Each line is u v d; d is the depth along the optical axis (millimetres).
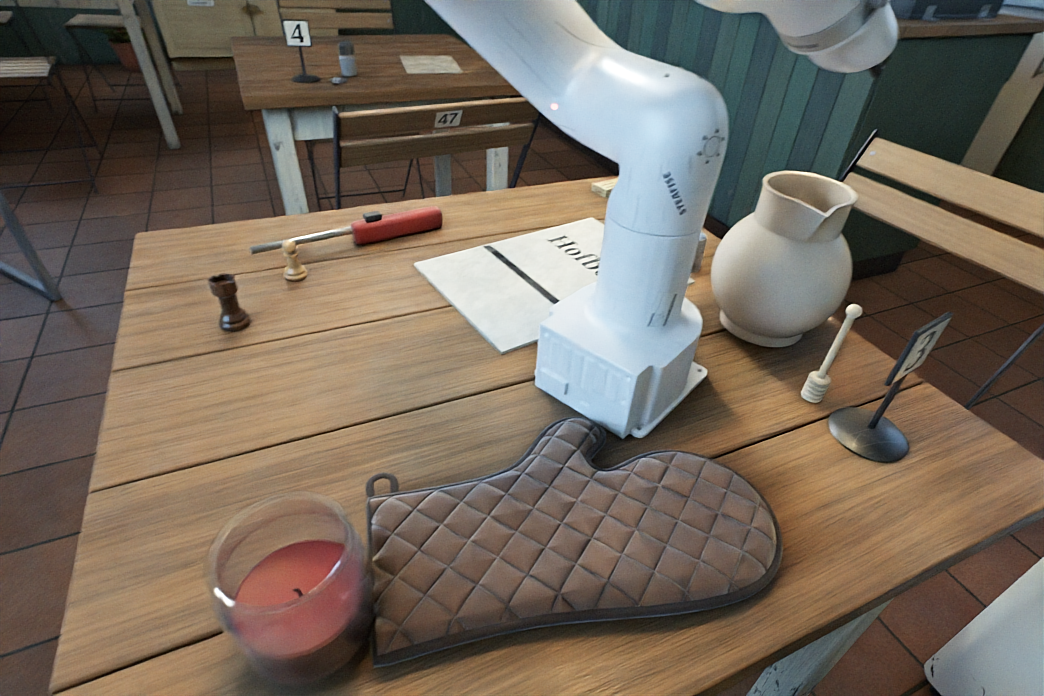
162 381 529
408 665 346
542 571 371
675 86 391
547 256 754
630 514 410
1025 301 2254
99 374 1609
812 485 476
